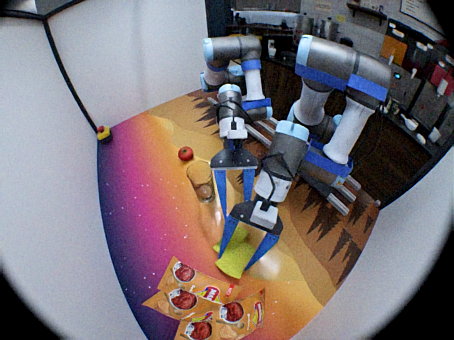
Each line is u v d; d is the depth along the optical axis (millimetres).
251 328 143
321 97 261
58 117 362
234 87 370
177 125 728
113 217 405
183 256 330
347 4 647
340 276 221
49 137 284
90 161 520
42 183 199
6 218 66
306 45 192
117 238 355
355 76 160
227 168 343
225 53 385
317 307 179
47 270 93
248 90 451
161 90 846
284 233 353
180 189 484
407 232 123
